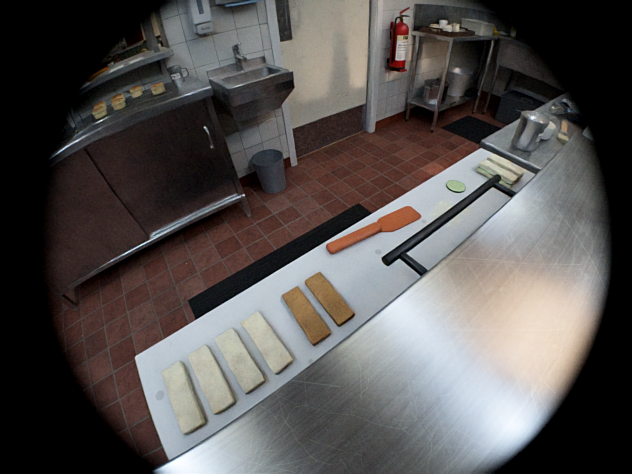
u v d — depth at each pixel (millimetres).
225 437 155
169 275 1514
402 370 179
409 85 2503
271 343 326
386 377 177
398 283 386
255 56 1509
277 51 1556
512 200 294
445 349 187
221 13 1237
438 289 221
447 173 568
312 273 407
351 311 350
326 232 1671
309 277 390
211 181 1506
